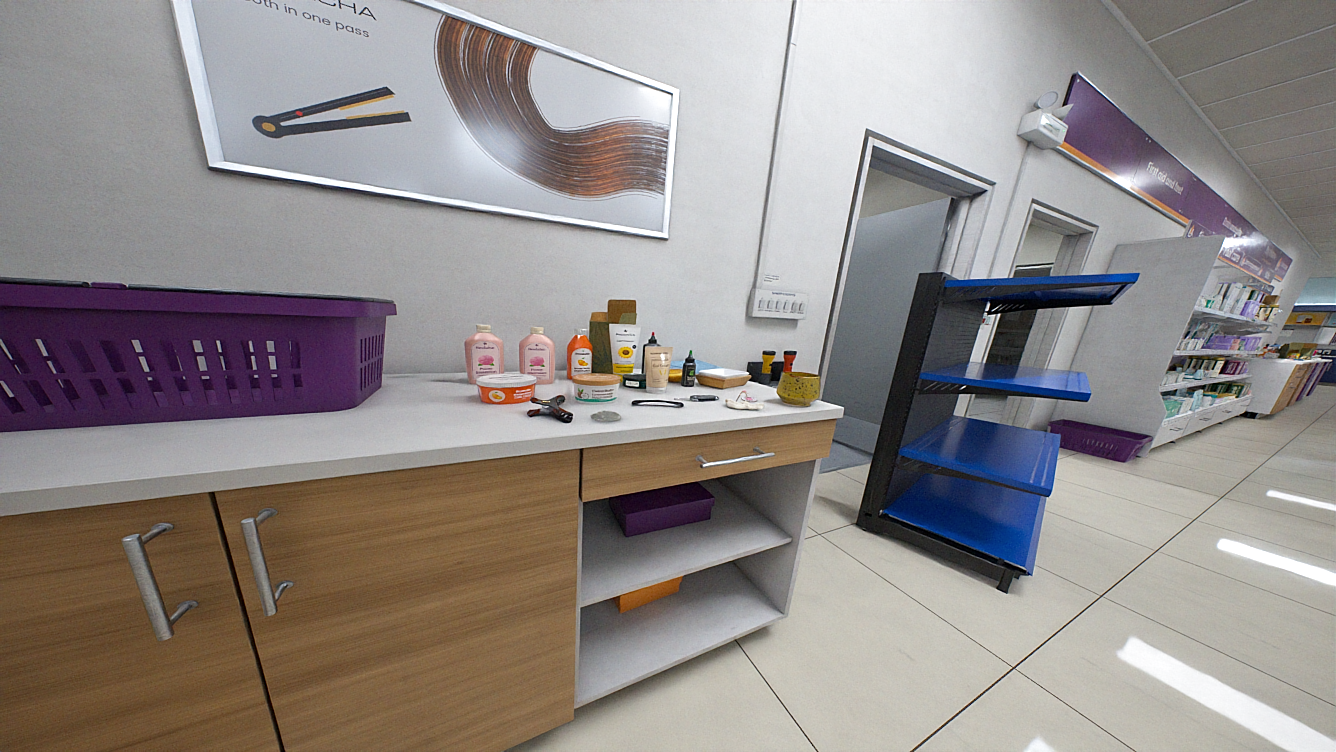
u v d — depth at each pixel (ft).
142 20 2.012
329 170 2.475
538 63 2.817
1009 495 5.249
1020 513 4.736
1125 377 8.361
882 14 4.057
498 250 3.052
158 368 1.485
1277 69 6.987
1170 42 6.470
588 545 2.634
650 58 3.162
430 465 1.415
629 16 3.011
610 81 3.061
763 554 3.184
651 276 3.701
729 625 2.851
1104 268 8.492
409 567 1.517
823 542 4.476
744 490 3.397
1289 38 6.272
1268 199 13.084
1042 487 3.481
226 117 2.220
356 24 2.350
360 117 2.472
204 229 2.314
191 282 2.351
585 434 1.668
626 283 3.607
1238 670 2.981
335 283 2.658
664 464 1.954
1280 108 8.122
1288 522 5.535
